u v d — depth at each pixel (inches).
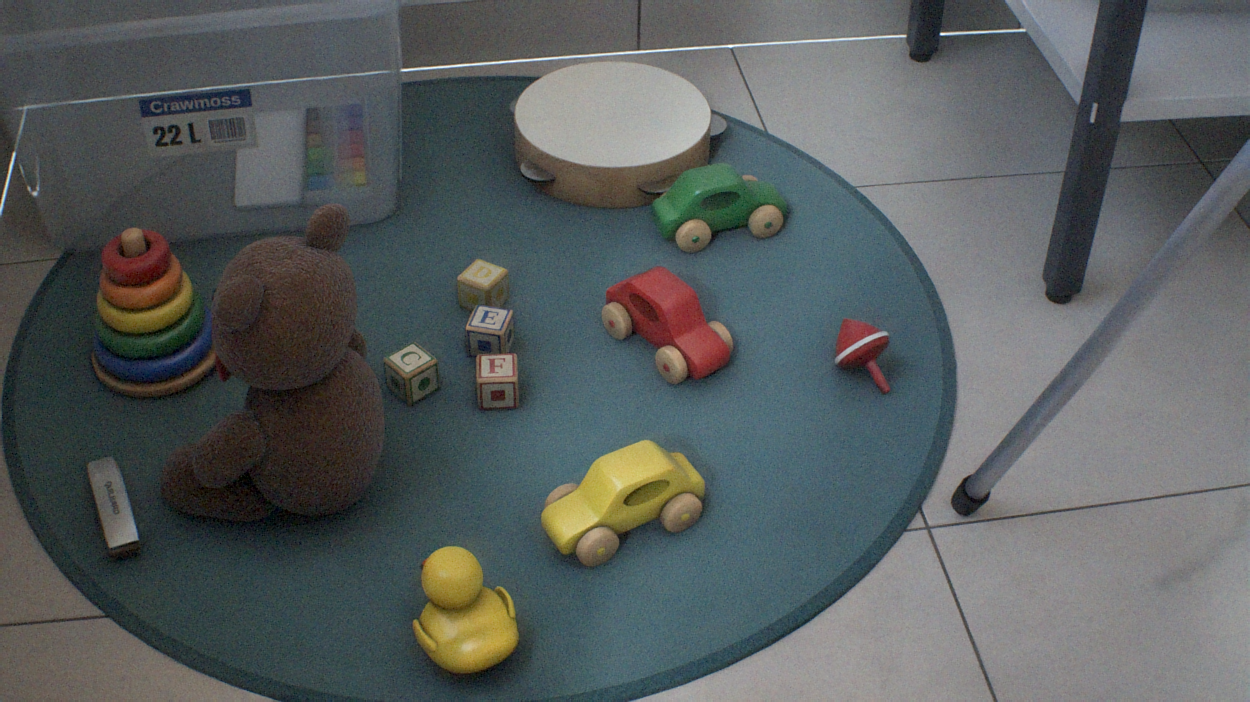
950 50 70.54
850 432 51.69
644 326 53.91
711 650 44.97
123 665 44.36
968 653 45.19
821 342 55.02
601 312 56.07
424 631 43.80
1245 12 56.38
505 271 55.59
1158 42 54.39
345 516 48.63
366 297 56.54
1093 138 52.19
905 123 65.90
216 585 46.43
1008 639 45.57
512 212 60.42
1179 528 48.86
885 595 46.83
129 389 52.08
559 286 57.12
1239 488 50.18
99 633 45.20
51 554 47.20
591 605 46.16
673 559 47.53
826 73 68.76
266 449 45.06
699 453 50.90
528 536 48.15
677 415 52.20
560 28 68.41
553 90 63.38
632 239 59.24
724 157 63.36
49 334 54.83
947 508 49.50
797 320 55.88
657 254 58.58
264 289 42.64
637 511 47.37
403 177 62.08
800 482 49.98
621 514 47.07
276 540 47.83
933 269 58.53
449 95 66.59
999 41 71.29
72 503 48.77
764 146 63.99
